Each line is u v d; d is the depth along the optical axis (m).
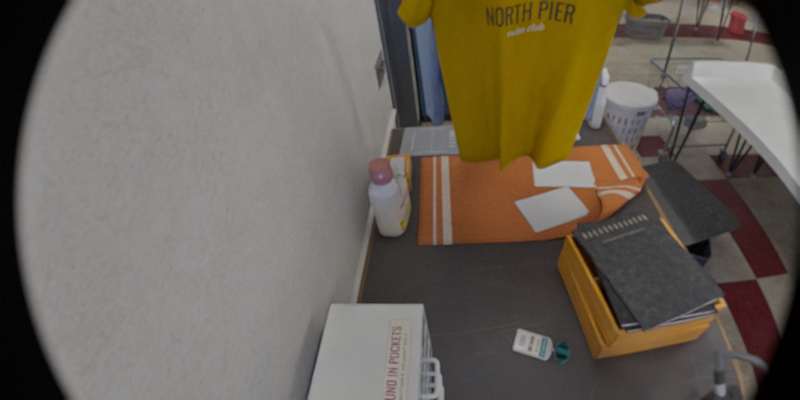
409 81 2.858
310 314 0.773
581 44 0.733
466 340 0.921
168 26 0.389
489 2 0.709
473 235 1.175
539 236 1.136
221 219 0.490
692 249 1.852
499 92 0.822
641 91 2.397
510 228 1.177
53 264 0.249
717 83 1.854
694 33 4.492
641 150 2.761
